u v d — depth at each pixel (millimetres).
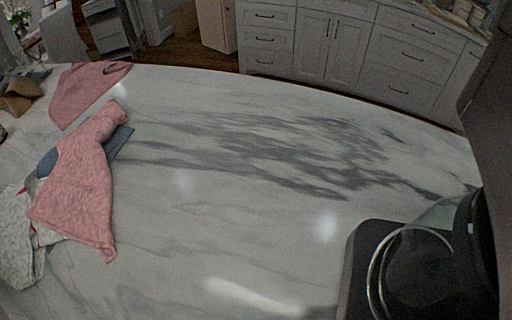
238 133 409
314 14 1352
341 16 1295
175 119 434
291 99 460
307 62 1695
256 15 1465
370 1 1134
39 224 274
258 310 250
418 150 385
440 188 337
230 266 282
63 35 1790
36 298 226
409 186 342
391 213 317
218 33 2128
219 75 515
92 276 262
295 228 310
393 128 417
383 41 1323
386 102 1797
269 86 486
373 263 232
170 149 391
